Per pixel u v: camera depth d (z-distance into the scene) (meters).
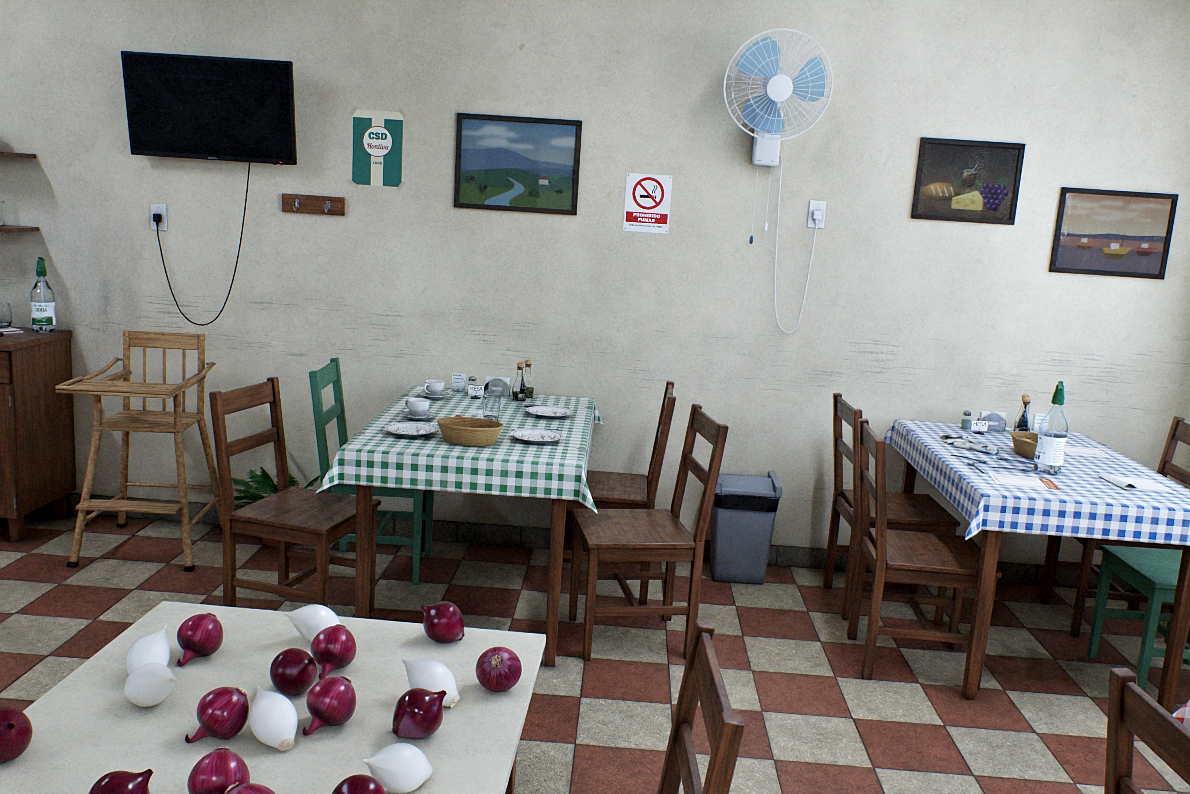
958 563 3.586
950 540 3.841
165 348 4.495
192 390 4.729
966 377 4.575
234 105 4.357
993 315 4.517
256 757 1.559
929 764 3.110
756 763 3.052
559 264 4.550
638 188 4.470
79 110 4.503
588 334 4.605
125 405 4.498
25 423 4.385
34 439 4.461
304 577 3.777
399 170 4.498
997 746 3.245
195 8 4.400
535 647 2.003
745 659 3.754
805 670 3.696
